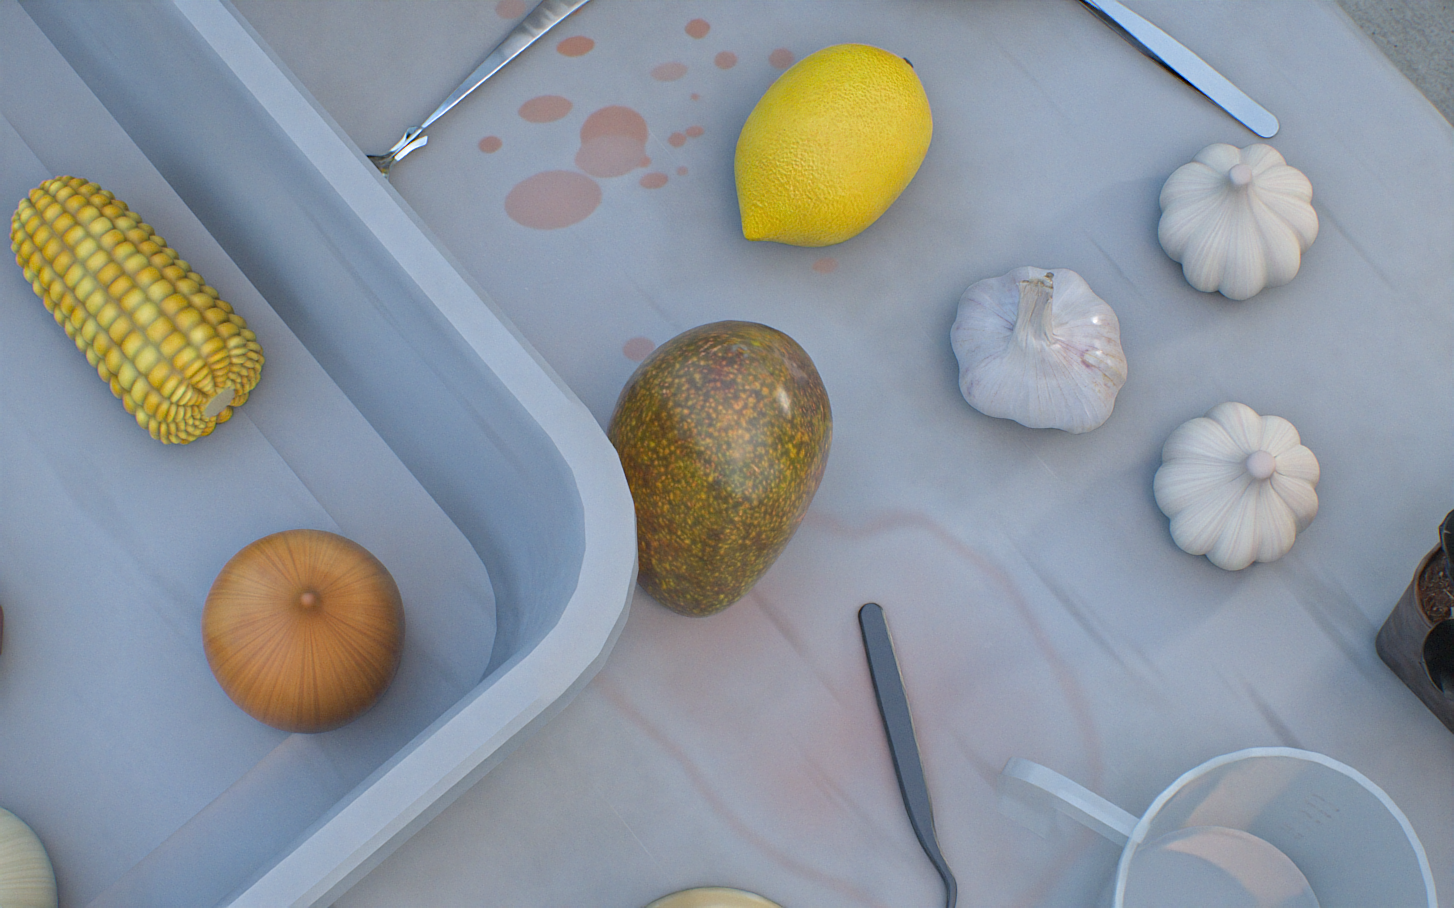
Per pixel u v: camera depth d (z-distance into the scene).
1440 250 0.856
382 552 0.827
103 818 0.802
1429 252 0.855
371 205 0.725
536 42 0.881
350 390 0.834
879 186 0.819
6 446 0.837
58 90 0.873
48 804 0.803
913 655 0.819
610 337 0.850
